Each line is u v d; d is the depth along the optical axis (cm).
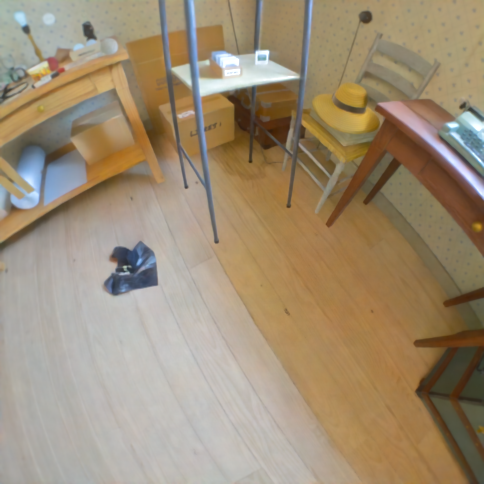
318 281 101.8
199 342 85.7
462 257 85.0
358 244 112.9
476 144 43.0
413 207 103.7
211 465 60.7
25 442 49.6
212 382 78.0
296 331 90.1
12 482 36.3
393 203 115.8
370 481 55.9
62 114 102.1
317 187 131.0
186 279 98.8
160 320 88.7
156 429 66.0
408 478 54.2
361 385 78.5
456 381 58.9
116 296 91.9
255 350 85.5
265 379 79.8
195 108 49.9
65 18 59.6
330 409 73.7
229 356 83.7
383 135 59.6
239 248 108.0
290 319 92.6
